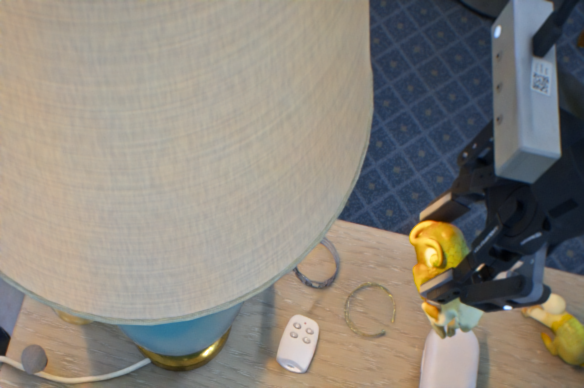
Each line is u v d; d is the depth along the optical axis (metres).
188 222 0.391
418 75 1.903
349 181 0.478
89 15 0.292
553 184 0.435
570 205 0.435
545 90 0.385
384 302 0.855
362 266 0.869
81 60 0.308
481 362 0.833
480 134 0.528
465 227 1.770
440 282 0.539
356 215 1.781
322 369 0.830
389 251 0.875
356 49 0.408
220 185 0.378
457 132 1.851
